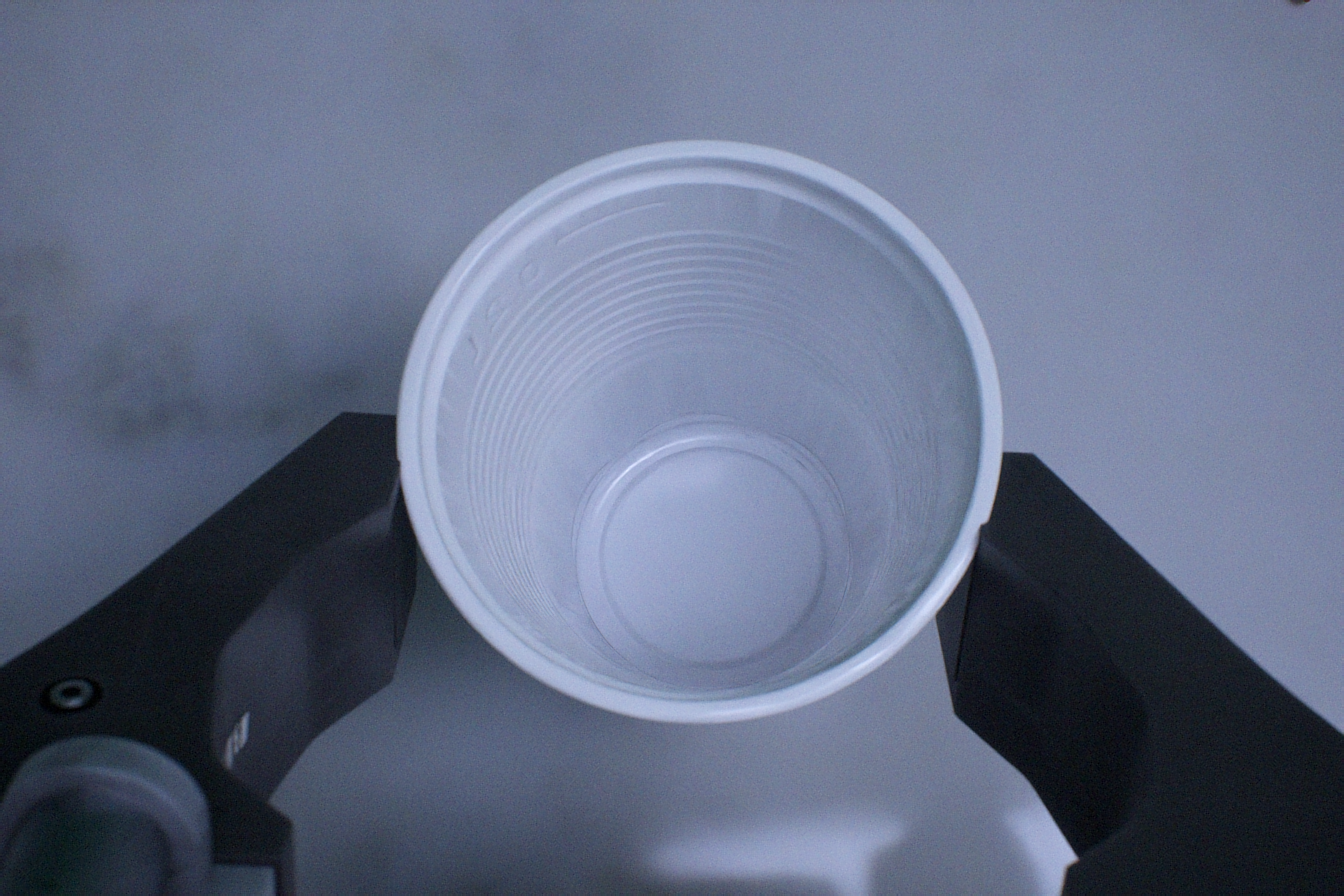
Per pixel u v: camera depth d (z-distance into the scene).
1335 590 0.304
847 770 0.300
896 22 0.330
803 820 0.298
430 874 0.298
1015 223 0.321
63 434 0.318
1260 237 0.318
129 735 0.167
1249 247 0.318
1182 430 0.311
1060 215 0.321
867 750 0.300
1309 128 0.323
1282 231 0.318
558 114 0.329
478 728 0.304
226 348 0.321
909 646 0.304
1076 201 0.321
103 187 0.329
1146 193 0.321
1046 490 0.215
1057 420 0.312
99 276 0.325
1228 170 0.321
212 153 0.329
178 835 0.147
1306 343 0.314
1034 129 0.325
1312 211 0.319
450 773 0.302
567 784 0.301
